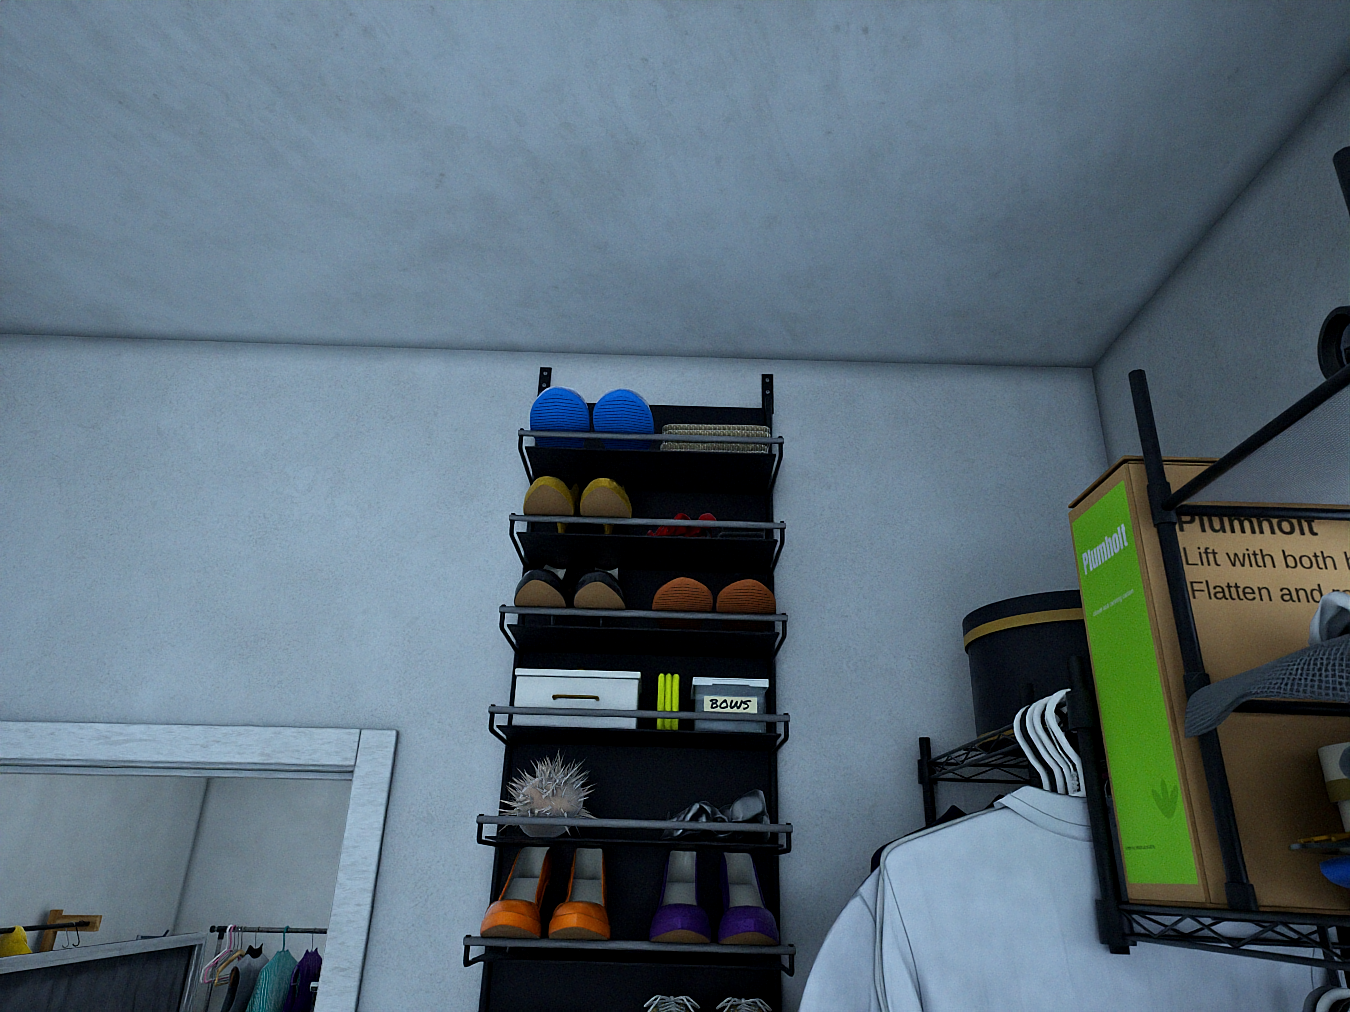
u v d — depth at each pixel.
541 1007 1.421
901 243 1.534
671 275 1.631
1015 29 1.151
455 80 1.247
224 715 1.594
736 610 1.466
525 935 1.265
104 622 1.656
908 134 1.313
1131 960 0.897
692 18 1.147
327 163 1.400
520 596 1.443
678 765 1.562
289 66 1.235
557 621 1.657
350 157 1.387
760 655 1.610
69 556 1.703
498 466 1.784
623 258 1.591
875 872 0.965
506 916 1.223
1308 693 0.619
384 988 1.436
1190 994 0.889
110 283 1.709
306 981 4.400
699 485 1.722
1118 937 0.876
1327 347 0.703
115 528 1.725
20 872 3.698
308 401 1.834
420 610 1.670
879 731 1.596
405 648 1.643
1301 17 1.131
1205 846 0.780
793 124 1.300
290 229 1.547
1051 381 1.871
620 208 1.472
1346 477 0.792
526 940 1.284
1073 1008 0.879
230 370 1.859
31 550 1.707
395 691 1.613
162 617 1.660
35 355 1.866
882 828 1.535
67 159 1.414
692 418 1.820
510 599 1.680
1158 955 0.899
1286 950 0.902
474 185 1.434
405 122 1.319
